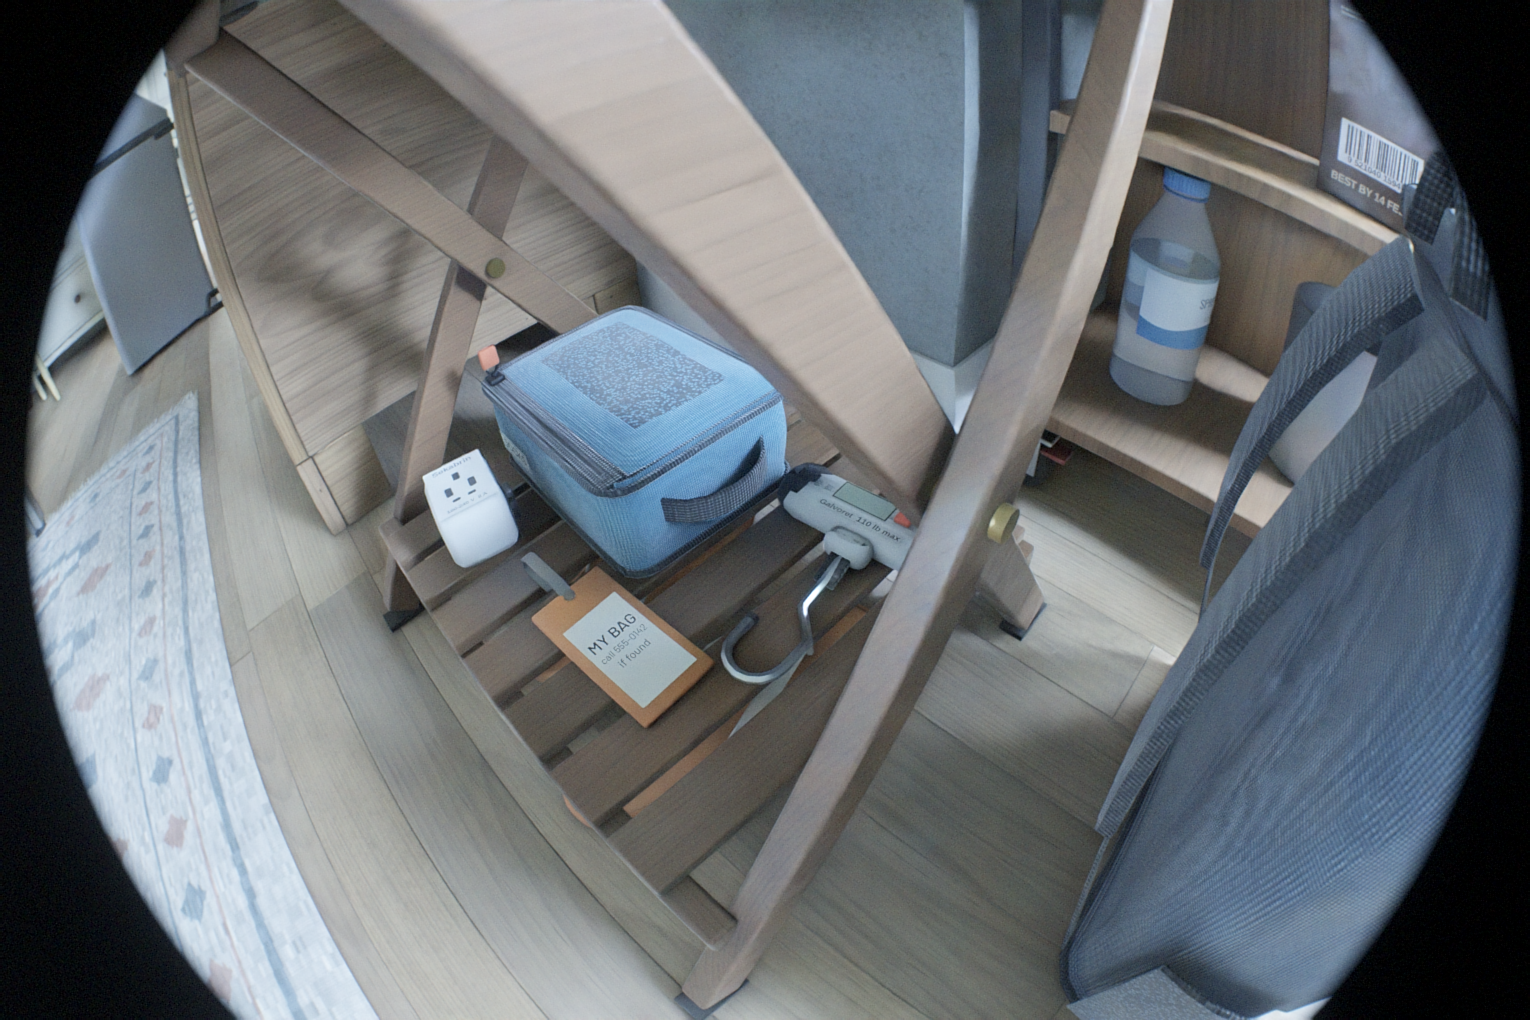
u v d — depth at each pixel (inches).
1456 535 4.17
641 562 16.79
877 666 9.56
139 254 42.17
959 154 17.96
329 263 20.46
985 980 12.35
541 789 17.07
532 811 16.54
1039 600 19.24
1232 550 21.34
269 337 19.71
